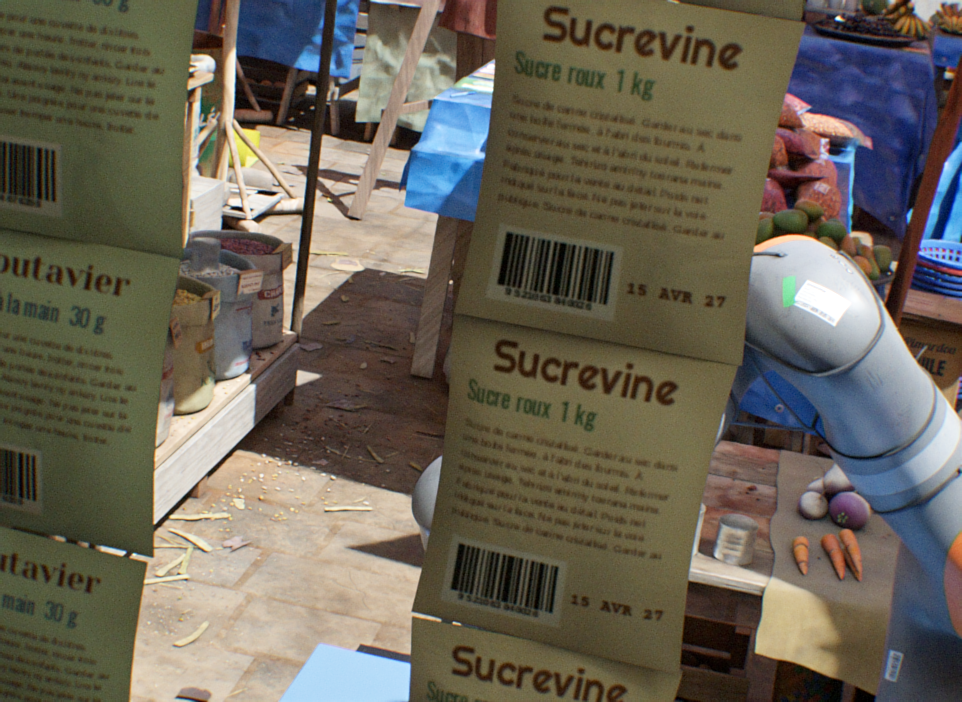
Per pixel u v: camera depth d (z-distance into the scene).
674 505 0.437
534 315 0.433
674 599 0.445
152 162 0.442
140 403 0.461
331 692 2.333
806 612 2.893
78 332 0.457
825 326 1.764
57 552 0.477
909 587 2.066
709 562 2.972
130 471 0.466
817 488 3.235
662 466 0.434
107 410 0.461
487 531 0.449
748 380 1.888
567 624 0.453
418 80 8.955
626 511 0.438
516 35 0.413
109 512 0.471
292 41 9.004
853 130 6.120
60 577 0.477
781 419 4.785
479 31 7.774
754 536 2.976
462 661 0.461
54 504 0.474
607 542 0.441
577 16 0.408
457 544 0.453
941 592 1.973
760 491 3.304
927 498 1.911
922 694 2.061
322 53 5.106
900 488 1.912
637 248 0.418
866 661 2.885
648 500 0.436
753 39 0.402
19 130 0.443
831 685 3.301
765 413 4.791
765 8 0.403
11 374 0.463
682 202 0.413
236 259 4.976
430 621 0.461
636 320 0.427
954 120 4.858
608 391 0.434
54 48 0.435
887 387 1.803
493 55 7.943
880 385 1.796
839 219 5.225
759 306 1.820
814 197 5.196
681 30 0.405
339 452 5.129
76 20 0.433
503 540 0.448
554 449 0.439
